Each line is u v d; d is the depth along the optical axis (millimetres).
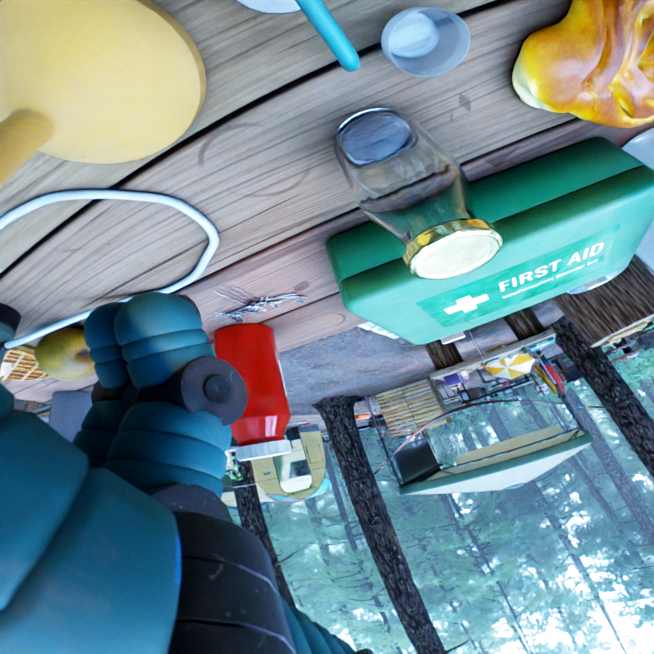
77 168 180
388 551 3324
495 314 400
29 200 183
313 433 7723
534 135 284
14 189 172
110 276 274
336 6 152
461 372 3213
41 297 265
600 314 2605
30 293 255
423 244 141
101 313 54
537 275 326
